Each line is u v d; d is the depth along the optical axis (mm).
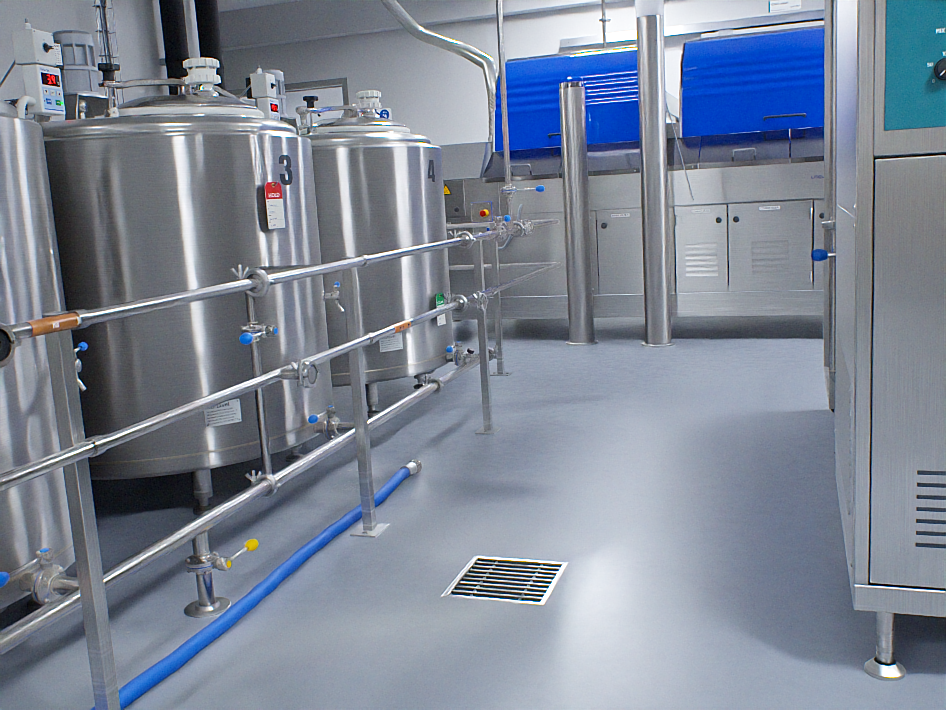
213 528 2811
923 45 1515
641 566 2342
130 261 2671
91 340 2701
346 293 2583
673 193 5470
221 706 1804
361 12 8919
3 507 1890
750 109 5531
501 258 5877
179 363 2749
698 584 2217
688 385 4367
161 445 2767
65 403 1564
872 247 1615
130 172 2636
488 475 3170
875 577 1690
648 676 1819
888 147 1561
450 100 8944
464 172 5890
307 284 3073
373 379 3987
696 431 3562
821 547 2391
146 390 2734
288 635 2084
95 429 2747
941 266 1566
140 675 1871
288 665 1949
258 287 2044
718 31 7949
